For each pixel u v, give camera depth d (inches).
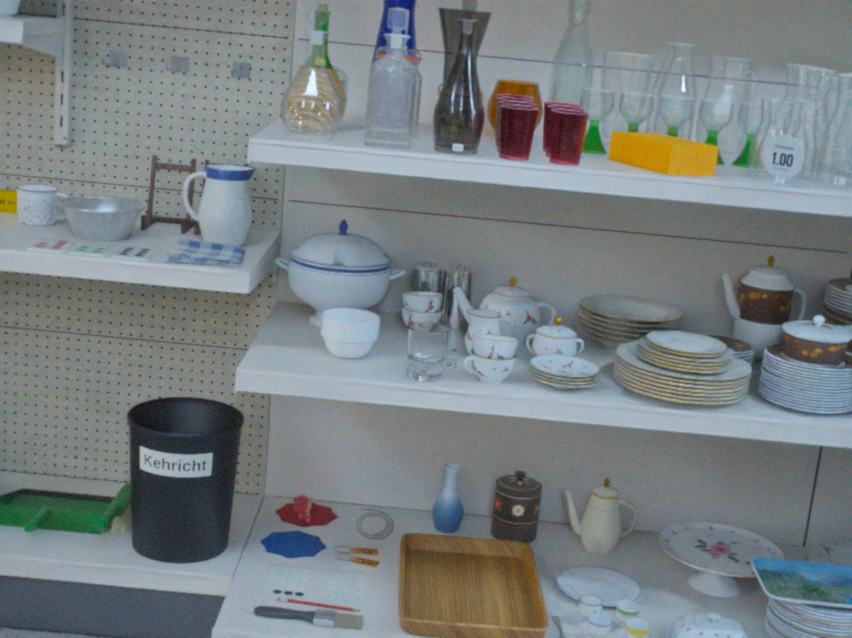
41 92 115.20
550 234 116.98
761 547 114.10
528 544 114.28
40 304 119.99
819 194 92.90
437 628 98.94
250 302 119.35
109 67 114.49
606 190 93.11
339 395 97.50
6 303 120.06
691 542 113.79
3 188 117.42
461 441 122.06
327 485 123.54
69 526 112.03
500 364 98.17
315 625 99.60
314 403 121.57
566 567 114.20
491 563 112.87
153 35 113.69
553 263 117.63
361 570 109.91
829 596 101.70
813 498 122.45
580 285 118.05
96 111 115.47
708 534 115.91
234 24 113.26
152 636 107.28
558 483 122.80
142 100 115.11
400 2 112.39
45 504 116.97
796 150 93.03
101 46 114.06
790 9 111.57
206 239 108.29
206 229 107.70
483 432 121.78
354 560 111.64
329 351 103.01
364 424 121.93
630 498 122.96
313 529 117.29
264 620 99.80
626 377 99.19
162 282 100.36
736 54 112.63
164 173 116.66
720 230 116.44
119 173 116.78
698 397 96.93
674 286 117.82
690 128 114.30
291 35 113.34
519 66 113.42
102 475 123.97
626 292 118.08
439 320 111.81
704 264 117.24
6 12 105.41
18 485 121.03
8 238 104.45
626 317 113.67
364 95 114.43
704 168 95.35
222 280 100.33
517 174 93.14
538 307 111.19
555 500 123.23
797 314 118.12
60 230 109.40
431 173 93.19
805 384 98.03
